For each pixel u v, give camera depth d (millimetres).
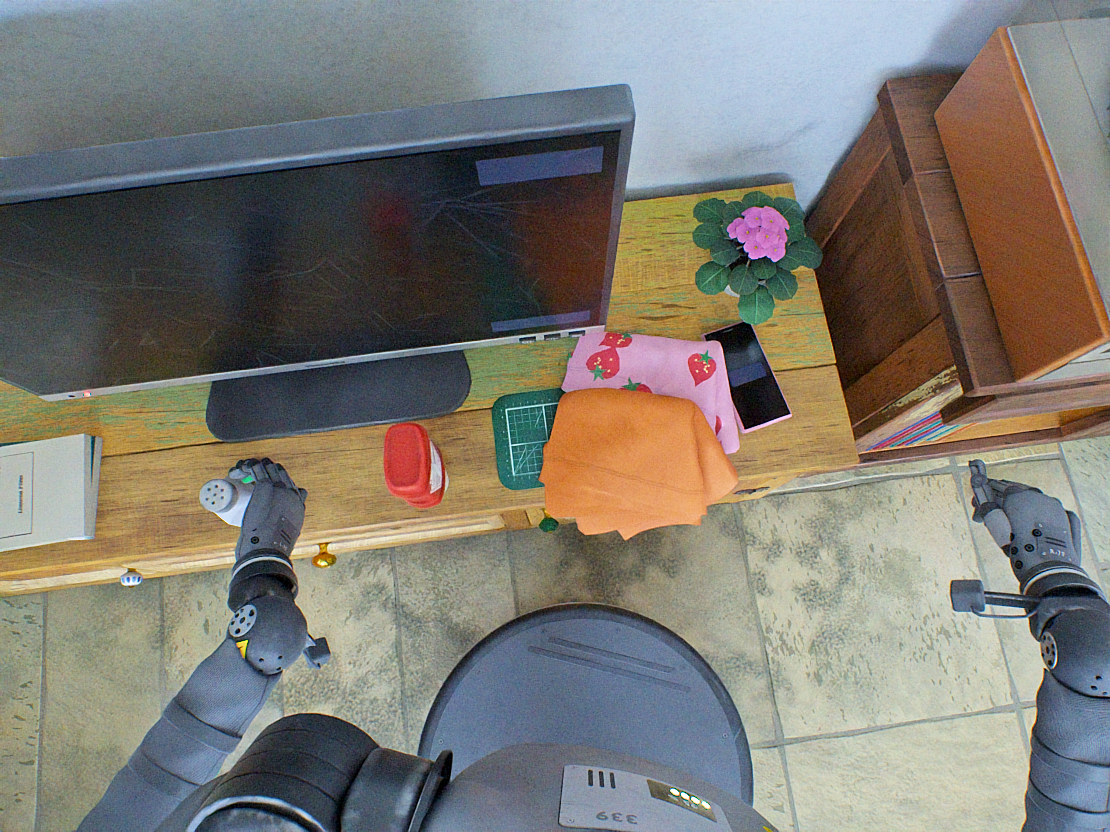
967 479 1506
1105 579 1452
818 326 1015
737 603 1443
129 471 965
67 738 1381
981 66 748
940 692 1399
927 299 868
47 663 1416
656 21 768
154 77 750
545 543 1474
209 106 800
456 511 950
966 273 806
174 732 625
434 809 433
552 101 543
